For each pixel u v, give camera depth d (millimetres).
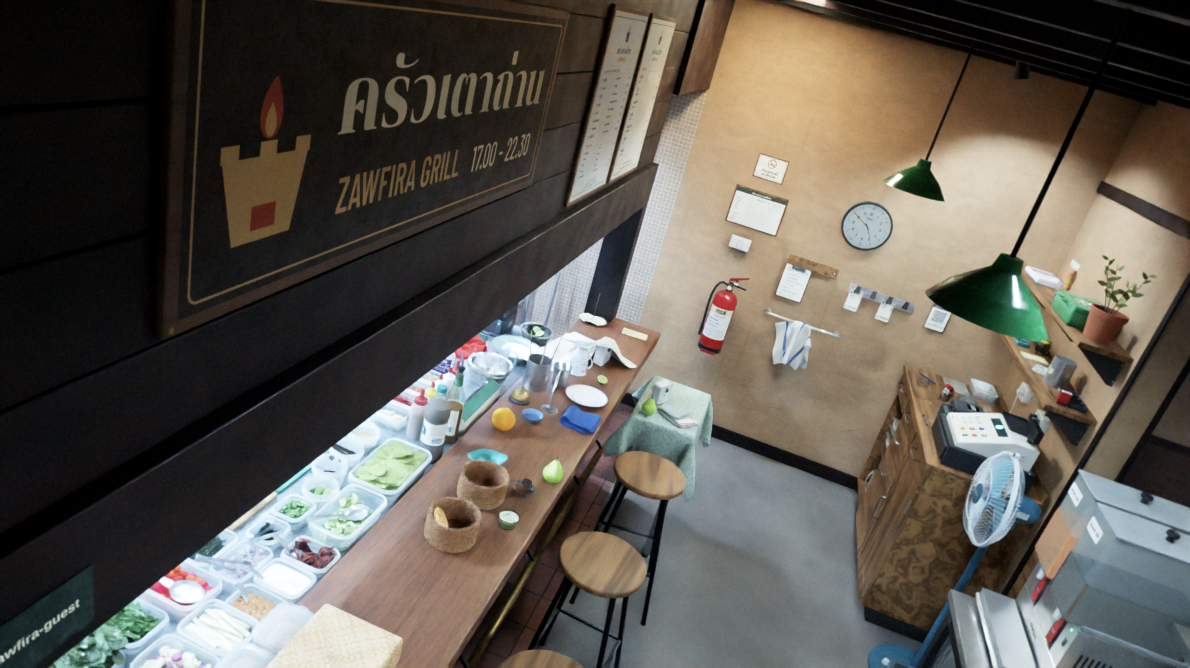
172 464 991
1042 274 4050
